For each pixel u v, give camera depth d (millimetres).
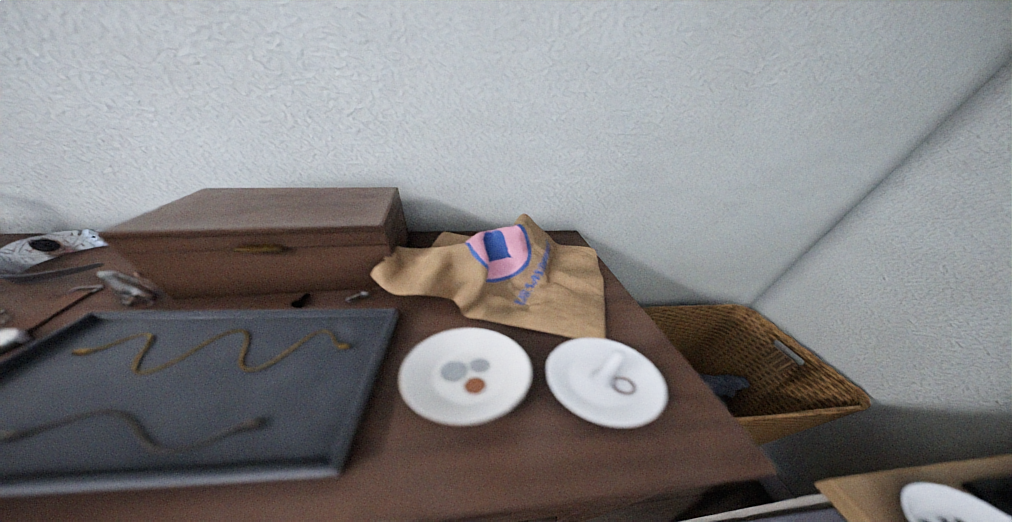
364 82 377
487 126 432
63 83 346
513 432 227
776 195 584
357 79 374
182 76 353
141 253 295
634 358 286
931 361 534
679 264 703
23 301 329
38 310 318
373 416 233
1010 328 454
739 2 361
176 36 328
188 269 317
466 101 405
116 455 197
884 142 524
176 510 177
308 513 178
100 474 187
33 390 234
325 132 414
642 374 273
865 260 617
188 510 177
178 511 176
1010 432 458
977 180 479
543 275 406
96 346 275
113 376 248
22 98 352
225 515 176
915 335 552
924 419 545
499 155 465
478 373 266
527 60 379
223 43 336
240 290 349
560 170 495
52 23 311
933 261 527
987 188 470
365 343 294
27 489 172
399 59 364
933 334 530
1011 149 448
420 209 519
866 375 623
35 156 396
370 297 366
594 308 354
